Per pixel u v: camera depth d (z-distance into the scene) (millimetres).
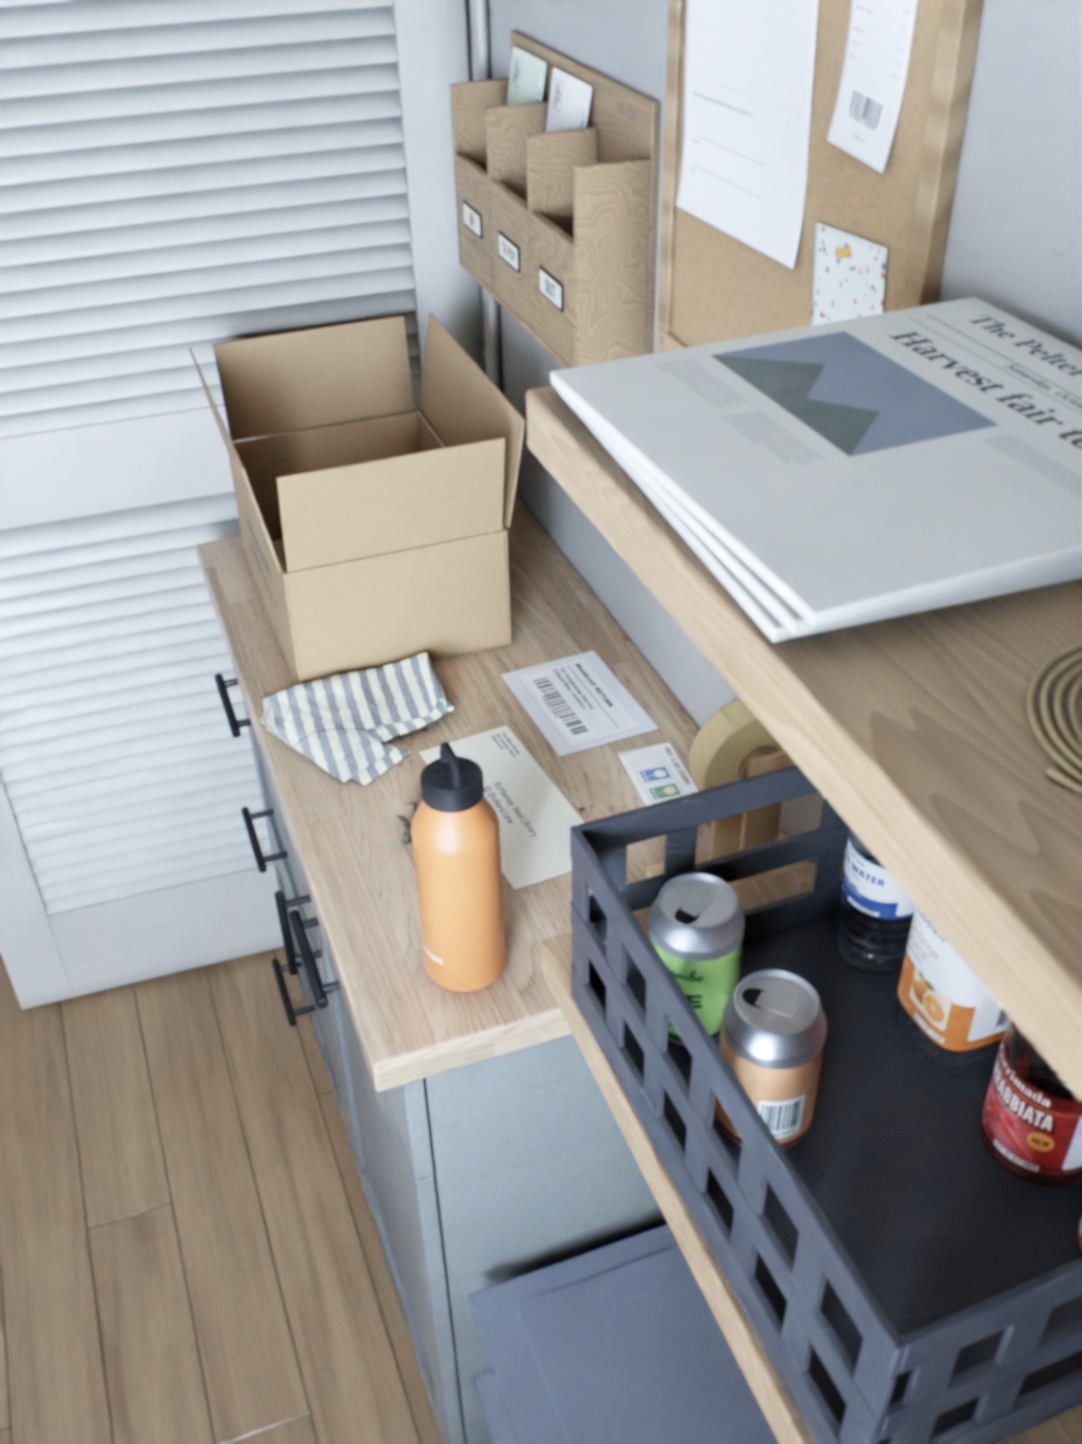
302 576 1485
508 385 1881
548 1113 1266
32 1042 2326
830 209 1002
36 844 2197
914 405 715
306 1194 2077
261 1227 2032
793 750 565
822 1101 934
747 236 1119
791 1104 861
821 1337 707
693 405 719
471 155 1600
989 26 812
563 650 1624
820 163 1001
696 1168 841
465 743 1479
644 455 673
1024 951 438
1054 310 817
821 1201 871
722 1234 822
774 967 1034
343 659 1565
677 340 1298
